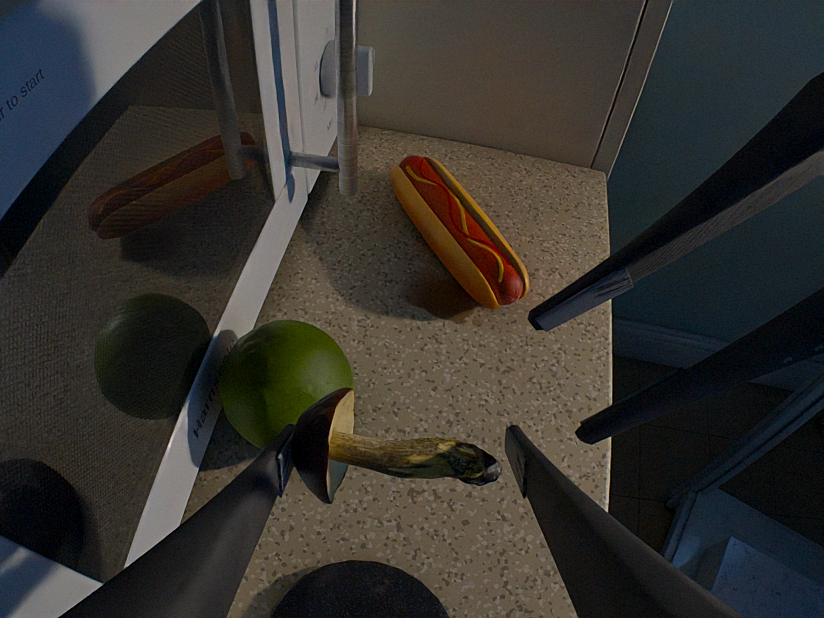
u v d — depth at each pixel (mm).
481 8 386
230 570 103
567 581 108
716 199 145
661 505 1212
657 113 902
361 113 487
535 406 340
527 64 416
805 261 1067
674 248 155
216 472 302
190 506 289
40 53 116
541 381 350
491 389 345
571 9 370
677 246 155
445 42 415
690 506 1072
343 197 436
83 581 176
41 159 129
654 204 1062
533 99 440
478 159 474
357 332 364
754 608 838
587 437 143
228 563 102
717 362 128
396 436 323
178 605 79
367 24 414
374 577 269
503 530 293
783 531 1023
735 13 715
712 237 156
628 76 404
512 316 378
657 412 139
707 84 829
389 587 266
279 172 334
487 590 274
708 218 148
